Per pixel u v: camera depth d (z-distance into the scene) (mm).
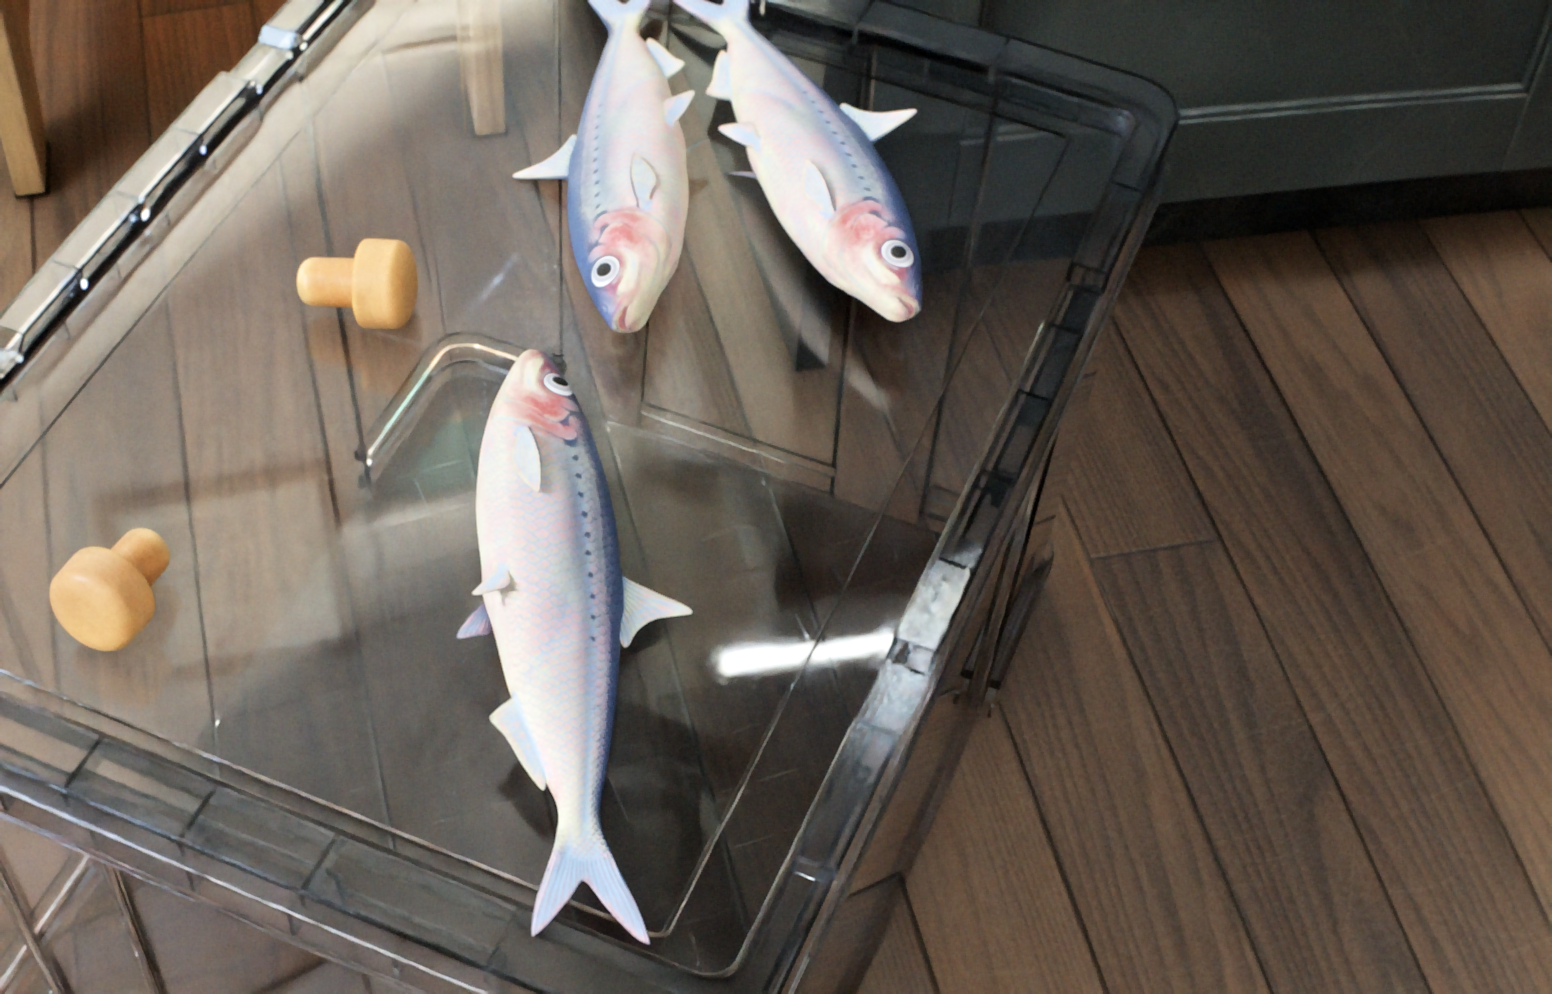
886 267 803
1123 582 1177
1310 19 1117
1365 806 1093
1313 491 1219
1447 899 1061
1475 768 1108
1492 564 1190
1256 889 1064
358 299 803
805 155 840
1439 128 1197
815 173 828
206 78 1425
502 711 698
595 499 747
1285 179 1210
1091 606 1166
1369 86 1168
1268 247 1340
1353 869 1071
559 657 705
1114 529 1199
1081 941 1046
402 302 808
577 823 680
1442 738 1119
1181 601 1170
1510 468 1234
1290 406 1258
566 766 688
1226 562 1186
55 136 1390
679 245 824
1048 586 1174
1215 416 1252
